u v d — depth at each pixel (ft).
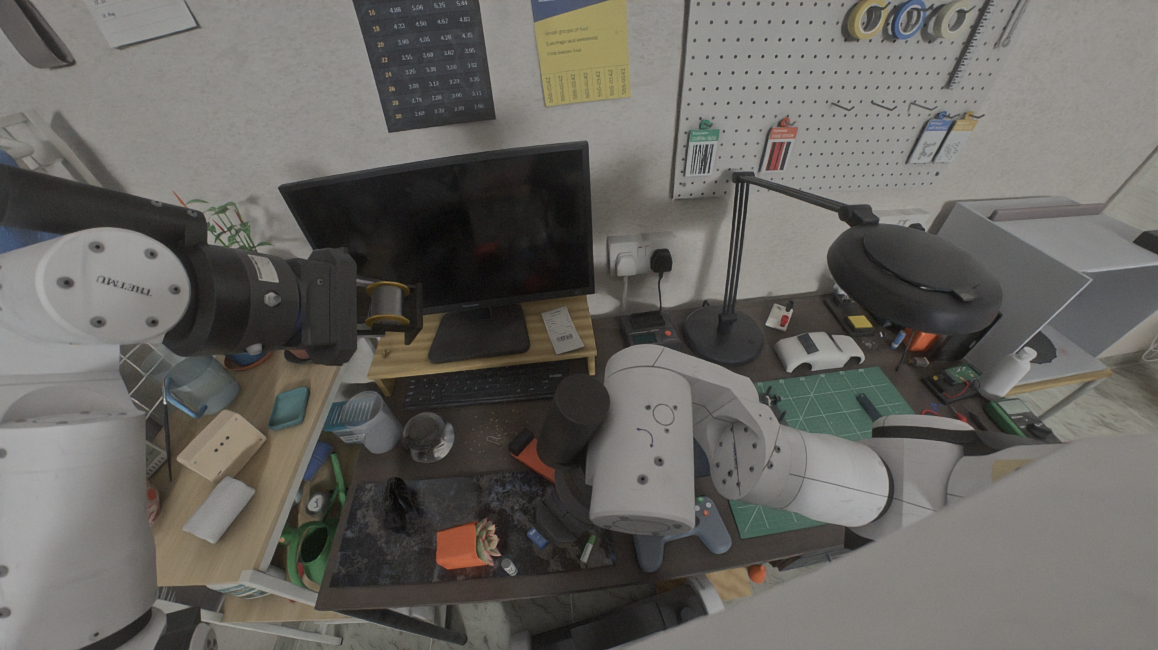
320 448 3.059
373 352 2.962
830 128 2.198
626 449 0.732
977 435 0.797
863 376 2.511
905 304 1.005
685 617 2.837
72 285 0.511
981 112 2.240
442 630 2.909
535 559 1.828
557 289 2.444
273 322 0.913
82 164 1.754
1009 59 2.013
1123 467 0.214
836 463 0.861
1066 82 2.124
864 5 1.668
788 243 2.890
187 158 1.967
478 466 2.233
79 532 0.560
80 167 1.744
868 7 1.674
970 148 2.420
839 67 1.951
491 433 2.397
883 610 0.174
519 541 1.896
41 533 0.526
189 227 0.776
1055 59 2.022
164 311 0.634
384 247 2.073
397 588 1.749
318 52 1.726
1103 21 1.879
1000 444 0.757
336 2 1.597
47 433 0.539
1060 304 2.038
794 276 3.140
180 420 2.157
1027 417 2.065
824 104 2.093
